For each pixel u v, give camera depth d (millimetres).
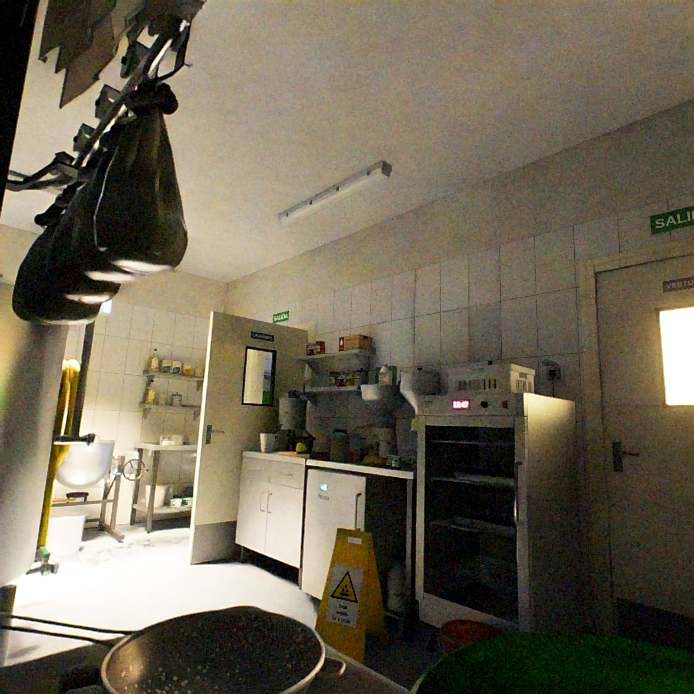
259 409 4143
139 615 2651
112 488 4854
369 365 3902
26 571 2169
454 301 3374
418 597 2380
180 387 5465
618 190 2659
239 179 3437
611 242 2645
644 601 2284
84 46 416
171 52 2272
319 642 482
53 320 1088
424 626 2617
